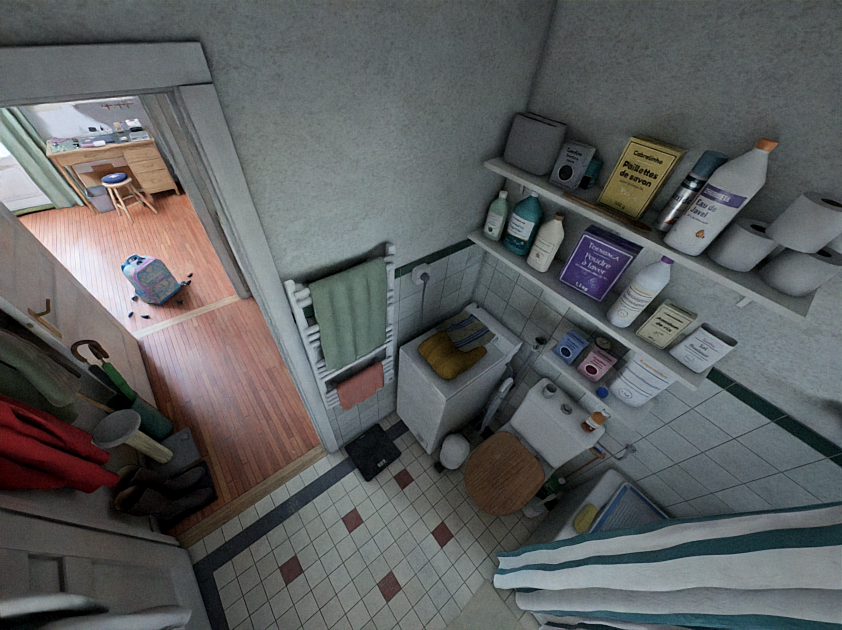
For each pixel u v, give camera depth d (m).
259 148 0.714
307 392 1.454
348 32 0.678
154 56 0.514
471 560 1.762
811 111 0.681
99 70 0.487
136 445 1.734
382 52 0.747
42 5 0.426
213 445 2.093
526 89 1.122
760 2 0.671
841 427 0.862
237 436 2.145
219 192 0.718
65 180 3.771
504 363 1.788
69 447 1.189
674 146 0.825
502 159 1.218
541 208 1.208
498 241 1.414
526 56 1.027
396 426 2.274
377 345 1.409
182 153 2.059
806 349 0.854
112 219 3.836
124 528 1.383
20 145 3.337
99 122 3.762
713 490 1.236
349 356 1.316
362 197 0.977
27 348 1.146
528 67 1.062
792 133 0.716
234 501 1.879
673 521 0.594
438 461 2.088
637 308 1.011
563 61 1.023
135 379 2.143
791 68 0.677
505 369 1.999
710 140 0.831
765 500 1.097
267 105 0.671
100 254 3.364
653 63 0.854
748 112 0.756
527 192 1.340
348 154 0.858
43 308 1.530
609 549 0.807
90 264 3.244
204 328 2.768
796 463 0.977
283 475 1.998
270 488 1.942
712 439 1.156
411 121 0.915
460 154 1.123
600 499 1.496
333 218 0.959
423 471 2.074
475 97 1.004
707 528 0.564
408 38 0.763
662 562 0.613
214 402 2.302
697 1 0.742
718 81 0.773
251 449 2.093
